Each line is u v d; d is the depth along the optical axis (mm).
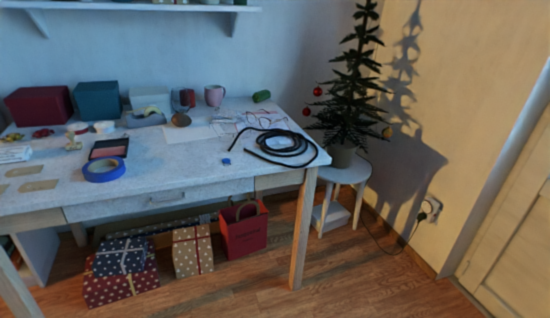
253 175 935
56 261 1490
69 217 838
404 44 1465
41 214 808
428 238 1489
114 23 1209
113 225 1615
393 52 1541
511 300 1262
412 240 1597
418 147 1470
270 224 1786
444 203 1369
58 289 1357
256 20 1386
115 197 815
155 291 1368
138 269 1315
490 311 1331
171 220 1734
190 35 1325
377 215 1833
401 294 1407
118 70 1299
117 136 1084
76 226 1505
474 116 1178
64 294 1337
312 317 1291
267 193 1949
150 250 1436
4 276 856
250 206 1578
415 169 1508
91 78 1280
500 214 1230
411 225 1588
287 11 1412
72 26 1169
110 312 1273
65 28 1164
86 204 835
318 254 1599
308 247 1639
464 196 1268
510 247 1236
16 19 1103
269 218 1832
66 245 1582
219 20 1333
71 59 1222
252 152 1001
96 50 1235
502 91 1068
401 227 1664
